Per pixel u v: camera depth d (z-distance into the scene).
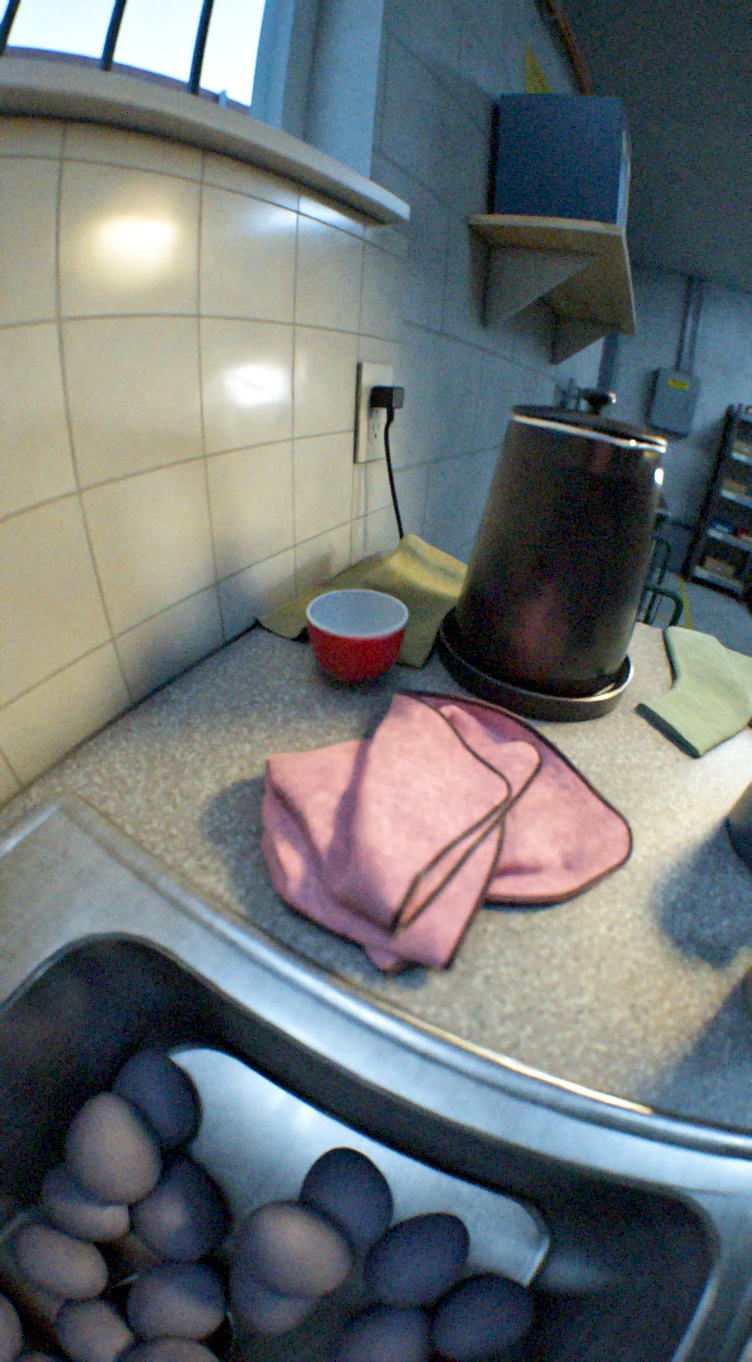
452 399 0.652
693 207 1.169
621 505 0.267
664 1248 0.102
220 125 0.133
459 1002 0.192
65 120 0.080
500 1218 0.198
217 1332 0.114
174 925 0.210
